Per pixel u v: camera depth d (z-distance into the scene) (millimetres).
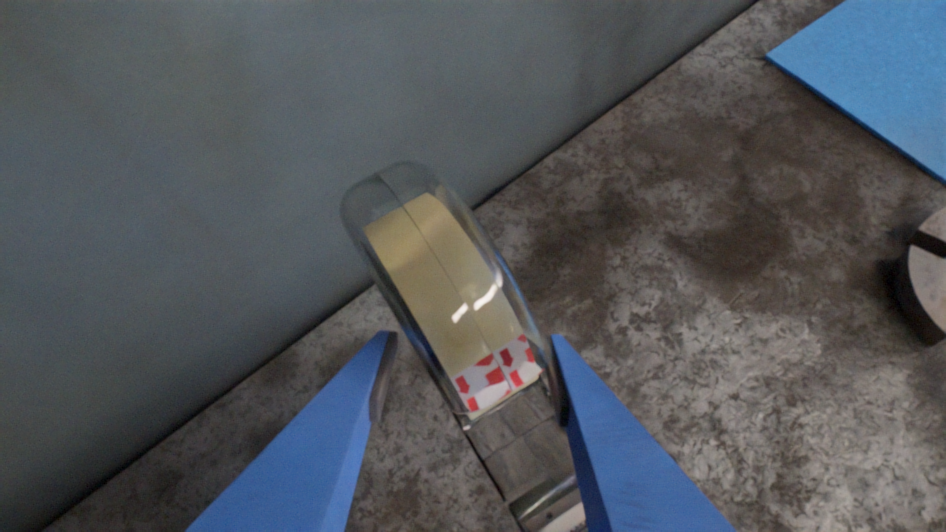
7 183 210
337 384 122
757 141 406
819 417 318
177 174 253
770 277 359
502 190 413
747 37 452
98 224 245
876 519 291
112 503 342
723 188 392
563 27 354
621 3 375
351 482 103
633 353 347
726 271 364
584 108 435
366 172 330
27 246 231
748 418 322
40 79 194
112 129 222
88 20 192
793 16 457
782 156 398
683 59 449
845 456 307
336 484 91
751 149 404
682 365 340
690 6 432
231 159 266
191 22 214
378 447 340
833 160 392
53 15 184
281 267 339
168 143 241
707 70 442
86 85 205
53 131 208
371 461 336
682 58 450
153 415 355
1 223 218
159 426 367
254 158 274
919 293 324
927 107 398
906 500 294
